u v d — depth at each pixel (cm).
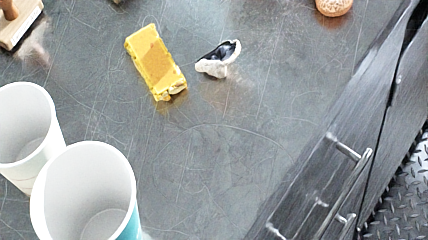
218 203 60.7
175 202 61.2
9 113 60.3
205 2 72.2
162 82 65.4
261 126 64.2
